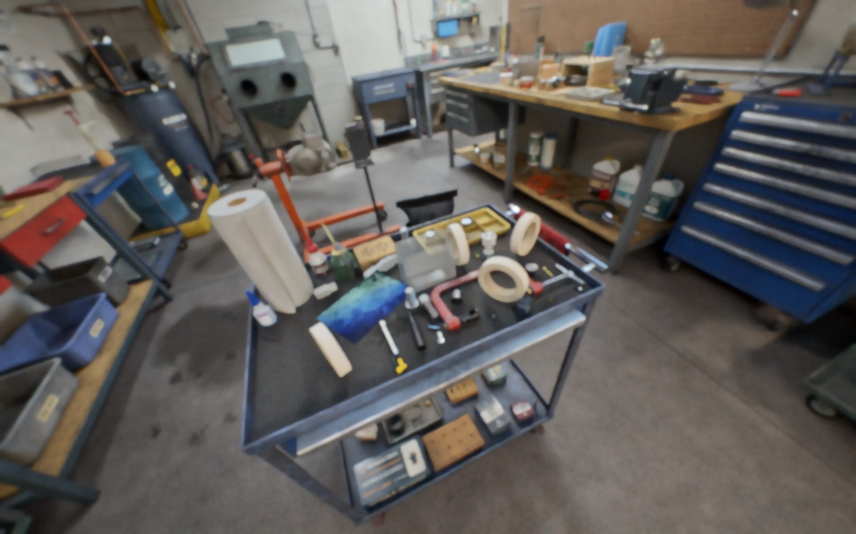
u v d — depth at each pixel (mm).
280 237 674
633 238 1806
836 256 1109
